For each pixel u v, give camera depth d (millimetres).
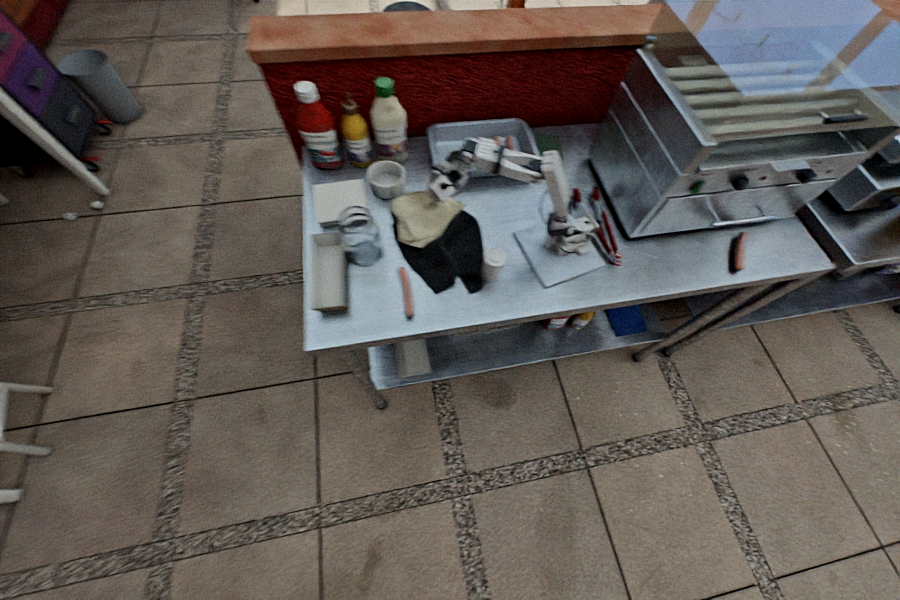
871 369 1735
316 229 851
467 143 661
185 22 2637
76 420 1418
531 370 1626
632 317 1464
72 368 1505
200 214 1890
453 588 1257
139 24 2591
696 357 1705
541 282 824
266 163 2078
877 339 1810
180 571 1230
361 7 2875
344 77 843
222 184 1989
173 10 2695
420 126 998
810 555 1370
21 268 1690
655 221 828
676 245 897
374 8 2884
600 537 1353
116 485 1330
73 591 1189
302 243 1850
